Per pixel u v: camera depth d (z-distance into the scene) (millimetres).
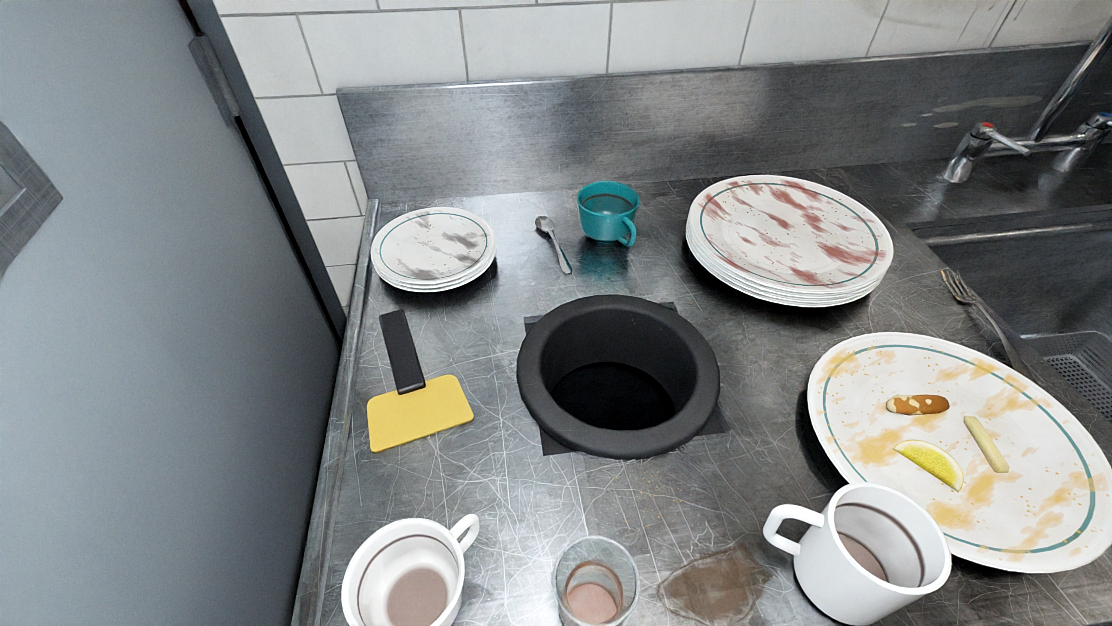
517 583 456
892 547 444
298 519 774
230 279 661
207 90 670
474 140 798
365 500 507
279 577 692
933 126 902
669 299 700
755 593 452
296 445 800
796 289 651
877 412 571
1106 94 909
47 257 392
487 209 841
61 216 410
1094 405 963
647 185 891
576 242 783
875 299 701
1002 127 925
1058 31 827
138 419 464
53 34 429
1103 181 896
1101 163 936
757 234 750
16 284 364
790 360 628
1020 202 855
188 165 600
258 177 790
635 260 755
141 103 530
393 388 598
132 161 503
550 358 656
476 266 696
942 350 618
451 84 737
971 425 553
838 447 530
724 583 457
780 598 449
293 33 675
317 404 913
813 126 867
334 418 557
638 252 768
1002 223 848
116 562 420
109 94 485
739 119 838
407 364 608
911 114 878
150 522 463
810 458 540
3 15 386
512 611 441
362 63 711
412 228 767
